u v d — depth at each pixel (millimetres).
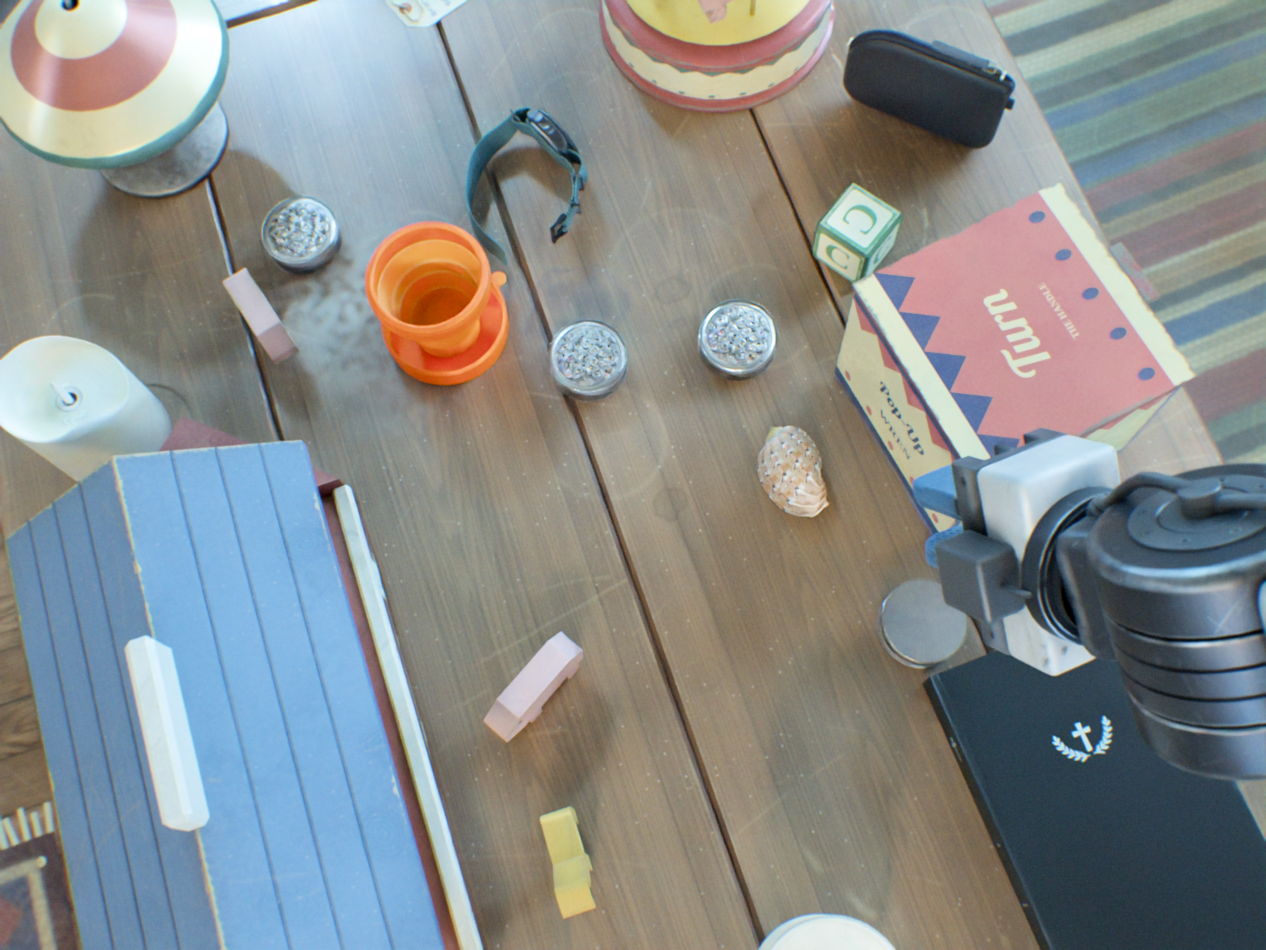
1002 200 910
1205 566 455
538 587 838
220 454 695
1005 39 1836
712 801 794
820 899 771
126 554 653
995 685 778
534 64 963
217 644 649
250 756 632
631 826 789
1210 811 750
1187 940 729
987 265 751
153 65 834
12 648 1629
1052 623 563
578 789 797
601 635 826
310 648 671
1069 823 752
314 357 896
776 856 780
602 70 959
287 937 603
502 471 864
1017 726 770
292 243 903
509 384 883
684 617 828
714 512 849
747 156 930
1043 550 555
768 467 833
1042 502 563
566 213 894
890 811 785
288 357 872
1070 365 729
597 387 860
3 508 872
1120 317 737
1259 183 1747
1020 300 743
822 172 923
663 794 794
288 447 717
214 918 593
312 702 659
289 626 671
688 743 805
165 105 839
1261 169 1754
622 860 783
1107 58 1819
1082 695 774
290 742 644
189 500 676
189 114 846
